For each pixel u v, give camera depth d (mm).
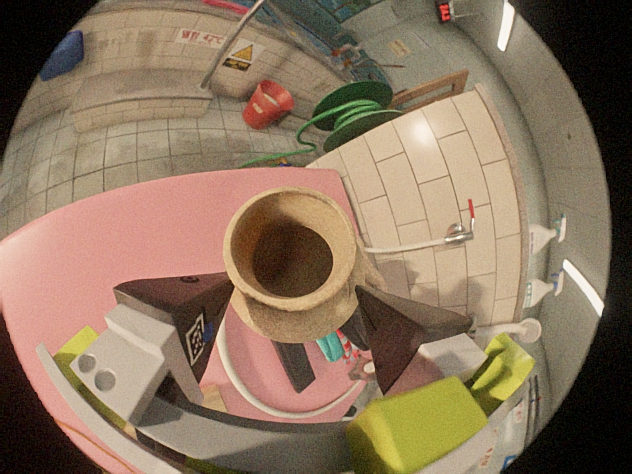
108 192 130
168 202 189
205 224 223
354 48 905
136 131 589
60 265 65
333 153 560
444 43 952
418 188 417
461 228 349
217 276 74
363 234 574
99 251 113
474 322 343
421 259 459
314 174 419
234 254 76
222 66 745
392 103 1524
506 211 250
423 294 473
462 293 379
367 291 82
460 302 385
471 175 303
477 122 240
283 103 1166
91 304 91
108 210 127
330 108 527
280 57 833
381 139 442
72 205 86
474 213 297
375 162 478
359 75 2024
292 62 912
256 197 85
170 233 186
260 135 1237
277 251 174
